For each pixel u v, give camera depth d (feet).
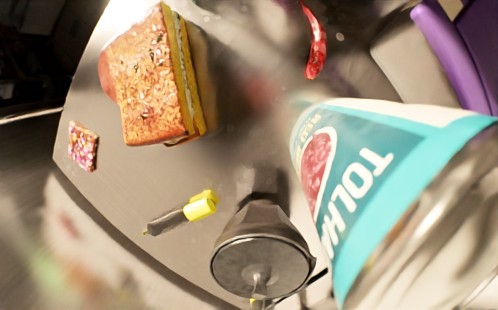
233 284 0.502
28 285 0.340
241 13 0.522
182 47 0.513
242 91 0.601
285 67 0.566
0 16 1.566
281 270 0.466
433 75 0.330
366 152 0.199
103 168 0.745
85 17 2.915
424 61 0.301
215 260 0.477
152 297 0.750
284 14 0.512
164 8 0.411
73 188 0.851
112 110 0.658
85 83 0.632
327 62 0.547
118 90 0.476
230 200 0.722
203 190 0.721
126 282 0.719
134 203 0.781
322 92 0.577
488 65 0.181
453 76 0.228
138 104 0.479
